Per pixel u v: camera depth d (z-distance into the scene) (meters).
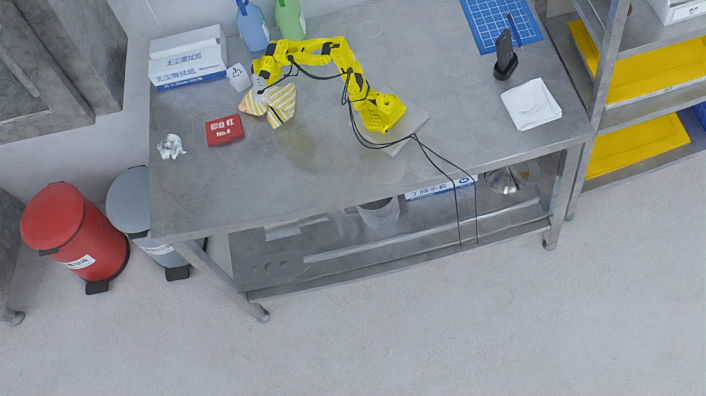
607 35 1.414
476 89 1.567
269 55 1.329
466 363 1.789
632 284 1.971
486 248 2.072
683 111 2.220
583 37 1.873
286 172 1.395
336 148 1.445
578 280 1.988
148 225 1.702
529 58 1.633
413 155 1.437
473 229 1.899
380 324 1.873
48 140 1.752
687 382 1.718
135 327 1.782
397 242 1.864
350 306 1.912
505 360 1.797
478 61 1.626
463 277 1.998
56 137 1.755
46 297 1.822
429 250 1.850
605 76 1.510
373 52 1.644
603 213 2.160
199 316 1.838
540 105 1.522
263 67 1.334
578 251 2.062
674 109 1.777
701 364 1.757
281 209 1.330
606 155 2.071
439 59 1.630
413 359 1.794
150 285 1.895
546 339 1.846
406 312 1.906
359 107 1.466
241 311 1.868
